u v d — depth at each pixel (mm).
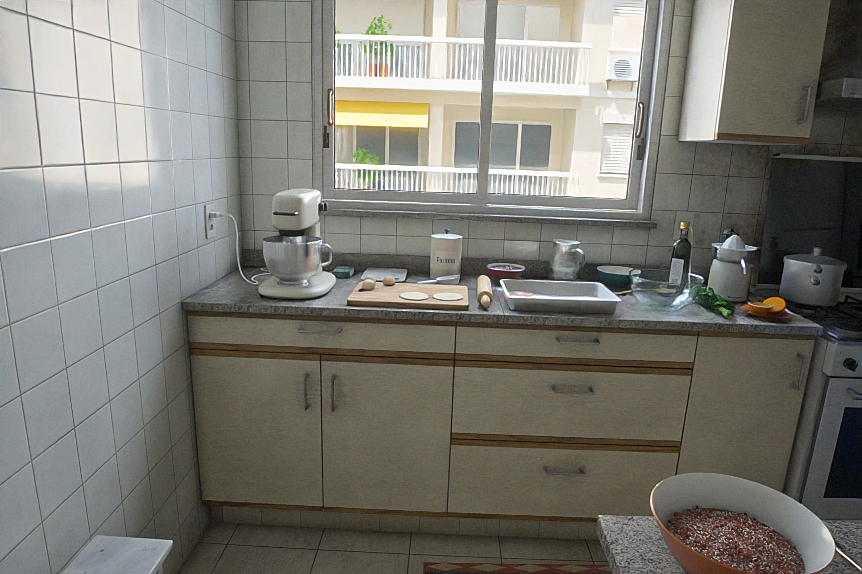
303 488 2052
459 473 2024
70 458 1311
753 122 1938
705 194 2341
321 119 2308
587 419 1964
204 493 2066
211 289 2029
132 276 1561
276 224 1901
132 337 1573
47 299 1216
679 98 2254
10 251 1100
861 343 1799
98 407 1420
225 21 2123
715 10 1976
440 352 1917
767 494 760
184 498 1938
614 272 2370
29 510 1174
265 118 2306
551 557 2055
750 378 1917
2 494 1096
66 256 1274
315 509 2071
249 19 2216
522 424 1974
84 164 1324
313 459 2023
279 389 1961
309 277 2107
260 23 2219
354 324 1900
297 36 2228
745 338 1884
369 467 2025
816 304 2080
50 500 1242
